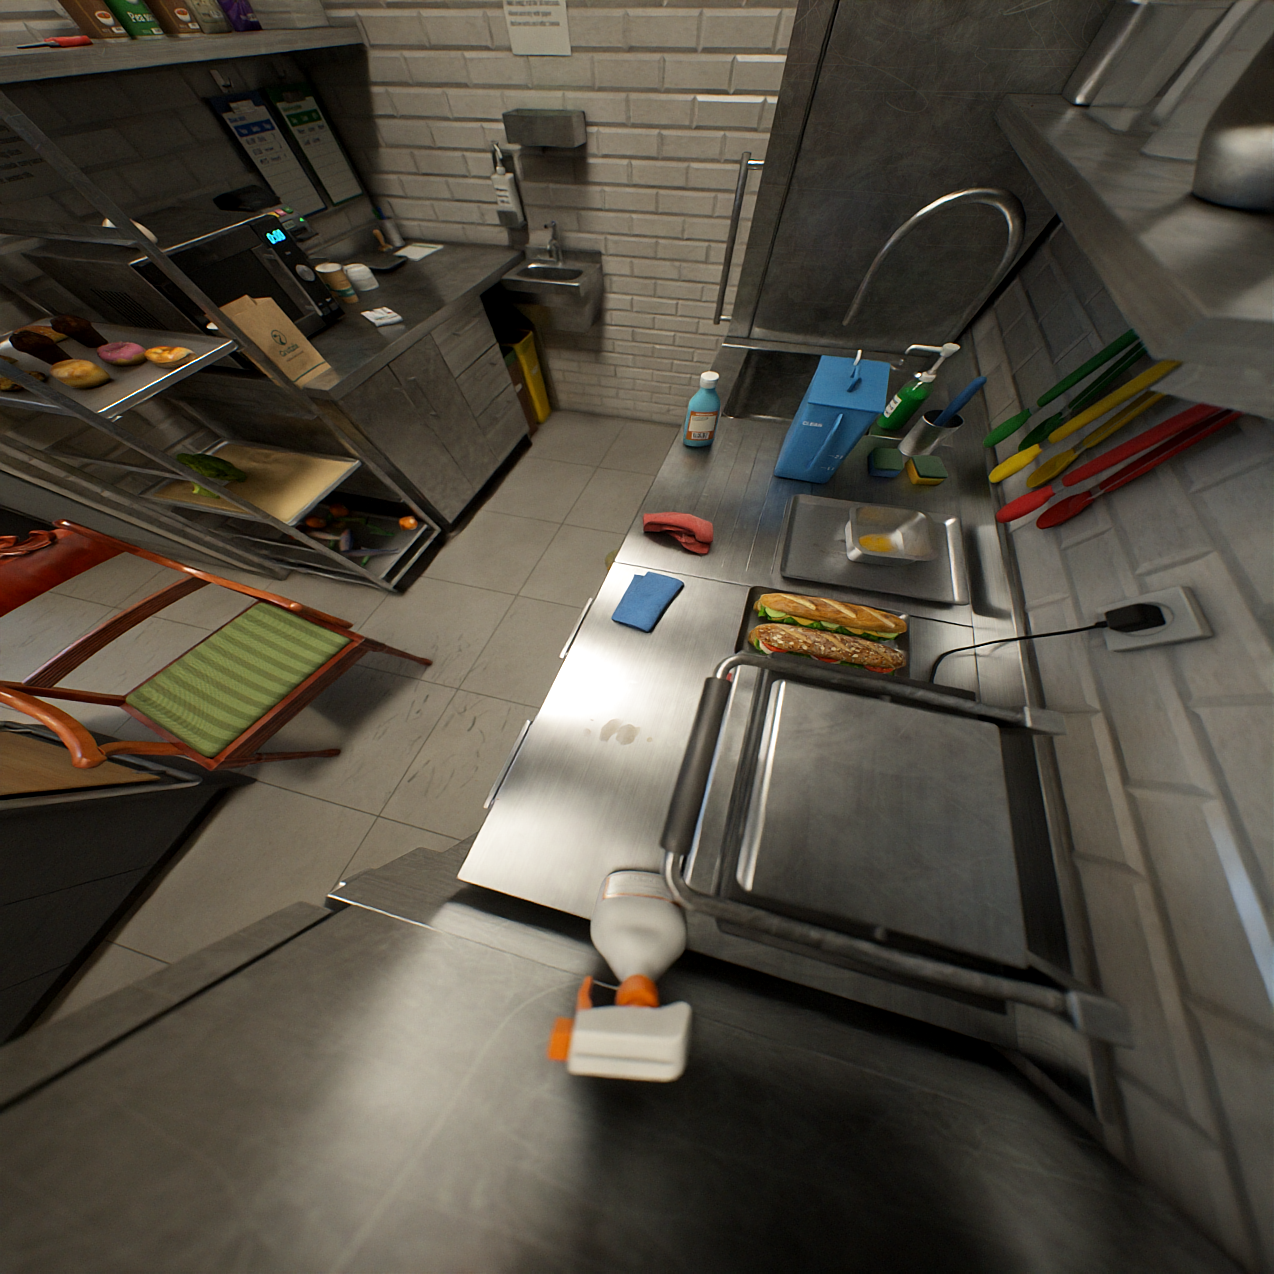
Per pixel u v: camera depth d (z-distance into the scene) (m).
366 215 1.604
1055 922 0.412
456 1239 0.180
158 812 1.089
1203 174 0.343
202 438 1.348
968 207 0.856
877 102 0.751
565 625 1.644
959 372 1.029
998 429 0.687
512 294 1.614
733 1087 0.296
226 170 1.196
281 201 1.324
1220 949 0.313
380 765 1.353
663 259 1.569
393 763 1.356
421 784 1.319
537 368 2.131
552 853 0.502
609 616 0.690
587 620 0.686
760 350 1.198
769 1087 0.304
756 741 0.424
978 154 0.783
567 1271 0.178
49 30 0.873
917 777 0.374
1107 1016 0.281
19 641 1.619
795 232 0.961
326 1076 0.236
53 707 0.907
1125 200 0.358
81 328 0.870
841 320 1.123
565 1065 0.281
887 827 0.352
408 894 0.453
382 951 0.352
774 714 0.410
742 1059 0.326
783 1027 0.377
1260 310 0.238
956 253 0.931
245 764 1.048
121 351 0.839
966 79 0.706
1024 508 0.571
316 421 1.241
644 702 0.607
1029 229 0.866
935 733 0.396
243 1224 0.169
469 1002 0.318
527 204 1.497
